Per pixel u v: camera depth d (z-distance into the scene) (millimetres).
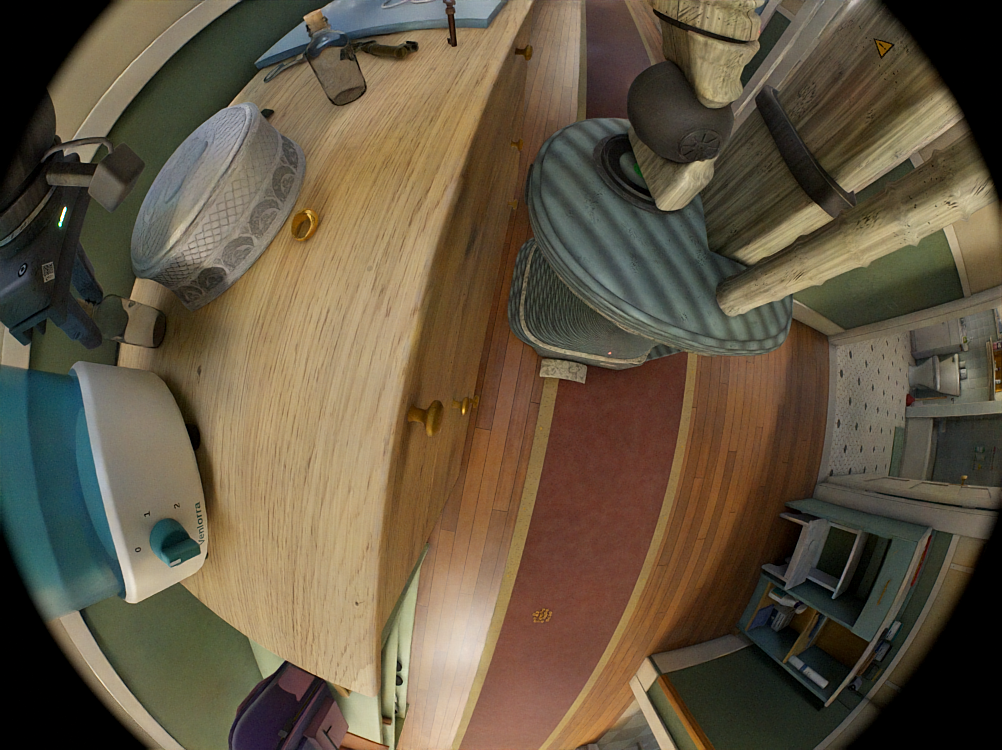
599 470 967
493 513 954
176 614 160
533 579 912
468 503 958
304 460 147
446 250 257
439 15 190
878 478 687
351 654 128
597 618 880
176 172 98
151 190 103
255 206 140
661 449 973
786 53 353
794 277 167
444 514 952
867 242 83
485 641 869
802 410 986
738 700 347
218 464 145
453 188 171
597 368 1011
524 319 766
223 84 176
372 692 121
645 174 284
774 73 488
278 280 162
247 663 270
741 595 863
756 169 196
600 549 926
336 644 129
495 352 1023
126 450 73
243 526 140
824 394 994
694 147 190
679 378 1006
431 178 170
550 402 998
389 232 165
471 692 813
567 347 746
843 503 682
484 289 639
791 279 171
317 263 163
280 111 188
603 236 289
